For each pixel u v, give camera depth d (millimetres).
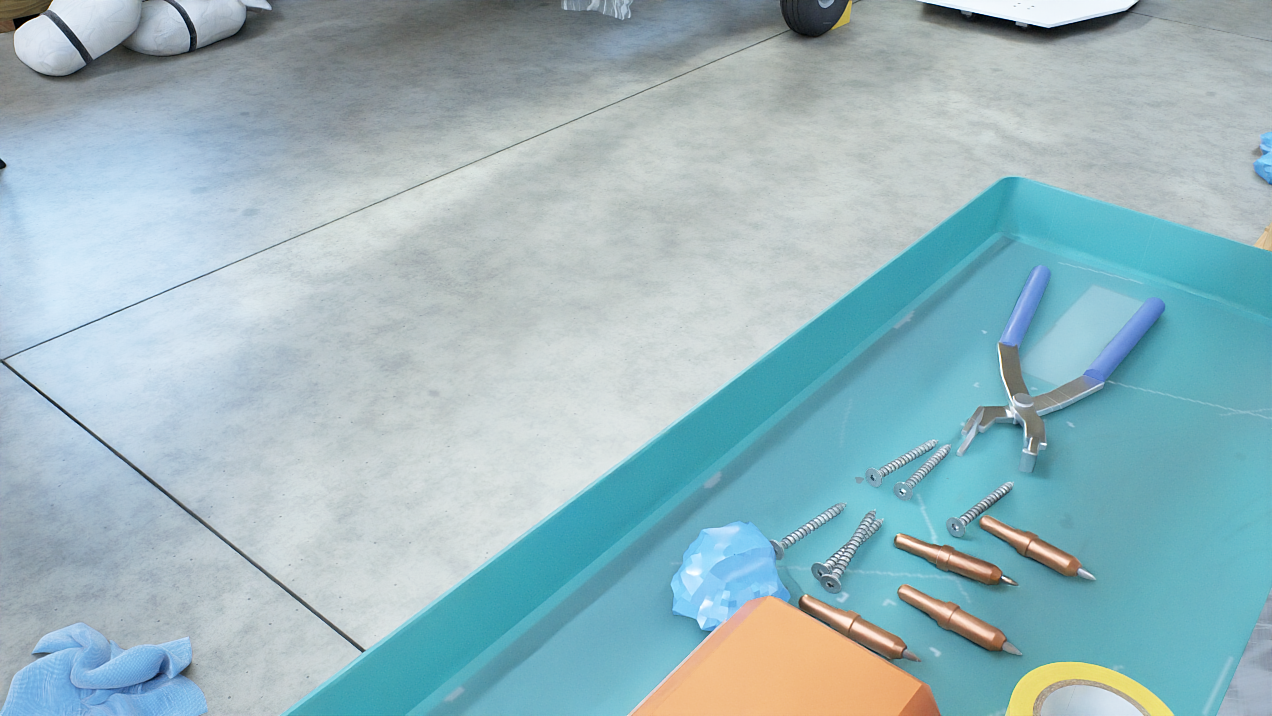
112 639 1495
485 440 1869
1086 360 601
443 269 2349
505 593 423
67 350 2067
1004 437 543
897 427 548
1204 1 4141
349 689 369
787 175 2778
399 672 388
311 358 2062
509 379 2018
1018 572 466
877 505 499
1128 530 489
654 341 2134
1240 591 459
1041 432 527
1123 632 439
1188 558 475
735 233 2512
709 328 2176
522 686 411
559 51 3523
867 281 588
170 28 3341
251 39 3558
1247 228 2586
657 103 3167
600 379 2024
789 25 3636
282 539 1662
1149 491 511
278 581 1593
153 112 3035
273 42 3538
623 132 2986
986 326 628
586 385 2008
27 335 2106
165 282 2280
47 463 1796
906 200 2673
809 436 540
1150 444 540
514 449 1851
